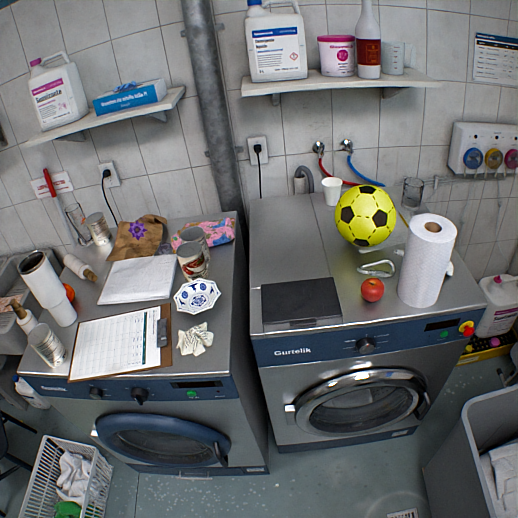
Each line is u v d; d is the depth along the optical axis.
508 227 1.661
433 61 1.118
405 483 1.380
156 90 1.011
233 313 1.004
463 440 0.890
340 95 1.234
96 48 1.054
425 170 1.446
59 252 1.692
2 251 1.667
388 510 1.292
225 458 1.150
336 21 1.041
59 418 1.830
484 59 1.079
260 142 1.340
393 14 1.006
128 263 1.181
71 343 0.943
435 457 1.140
